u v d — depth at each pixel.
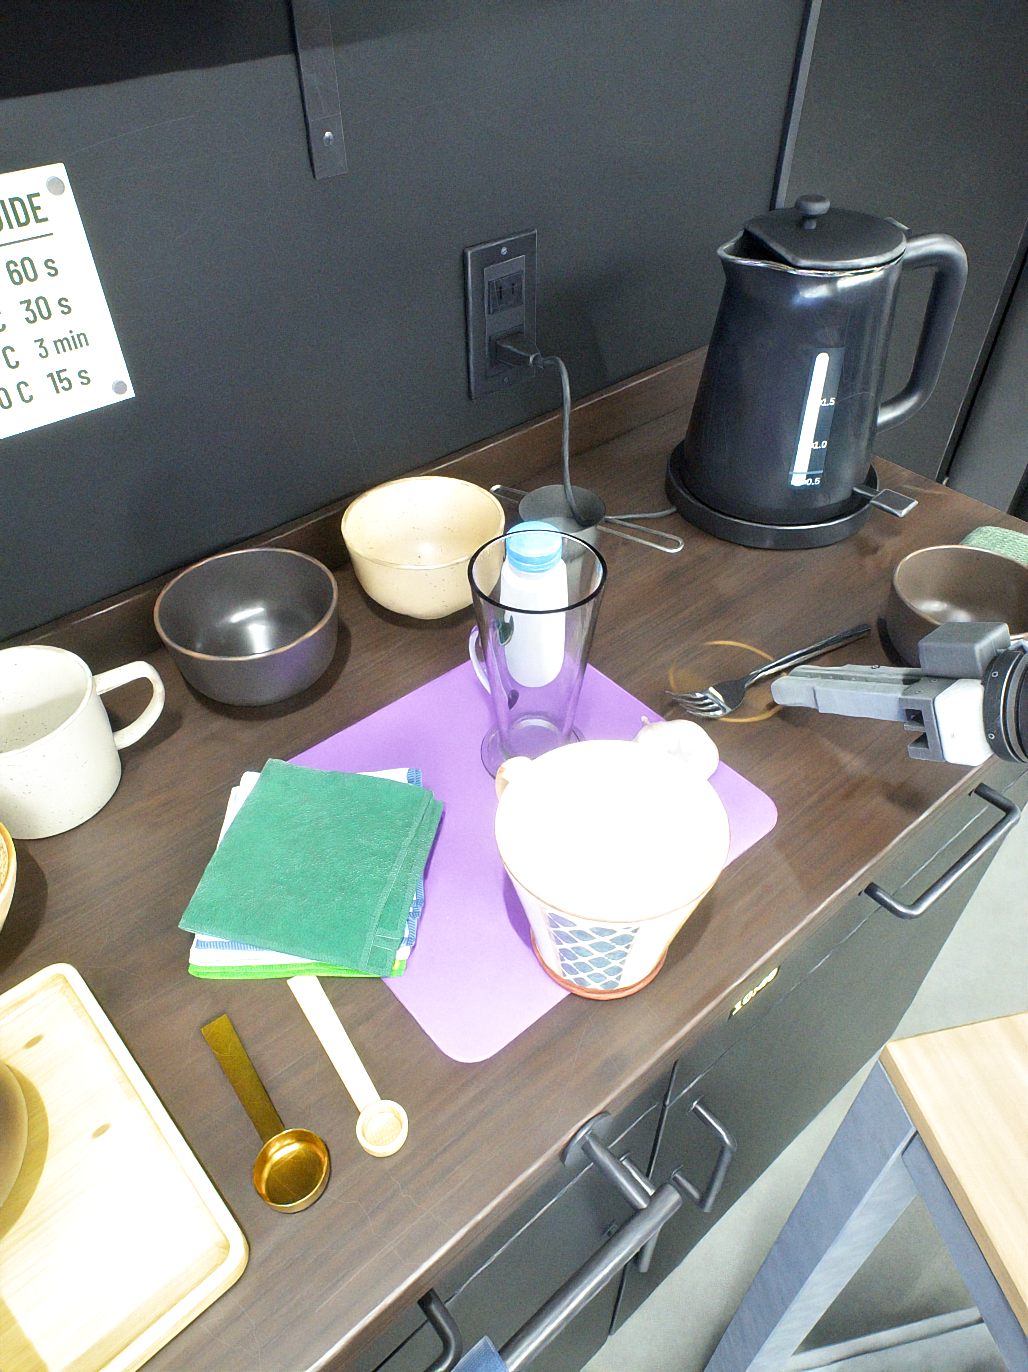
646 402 0.925
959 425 1.797
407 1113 0.458
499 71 0.654
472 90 0.648
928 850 0.745
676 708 0.654
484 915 0.534
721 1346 0.867
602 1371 1.090
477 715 0.649
